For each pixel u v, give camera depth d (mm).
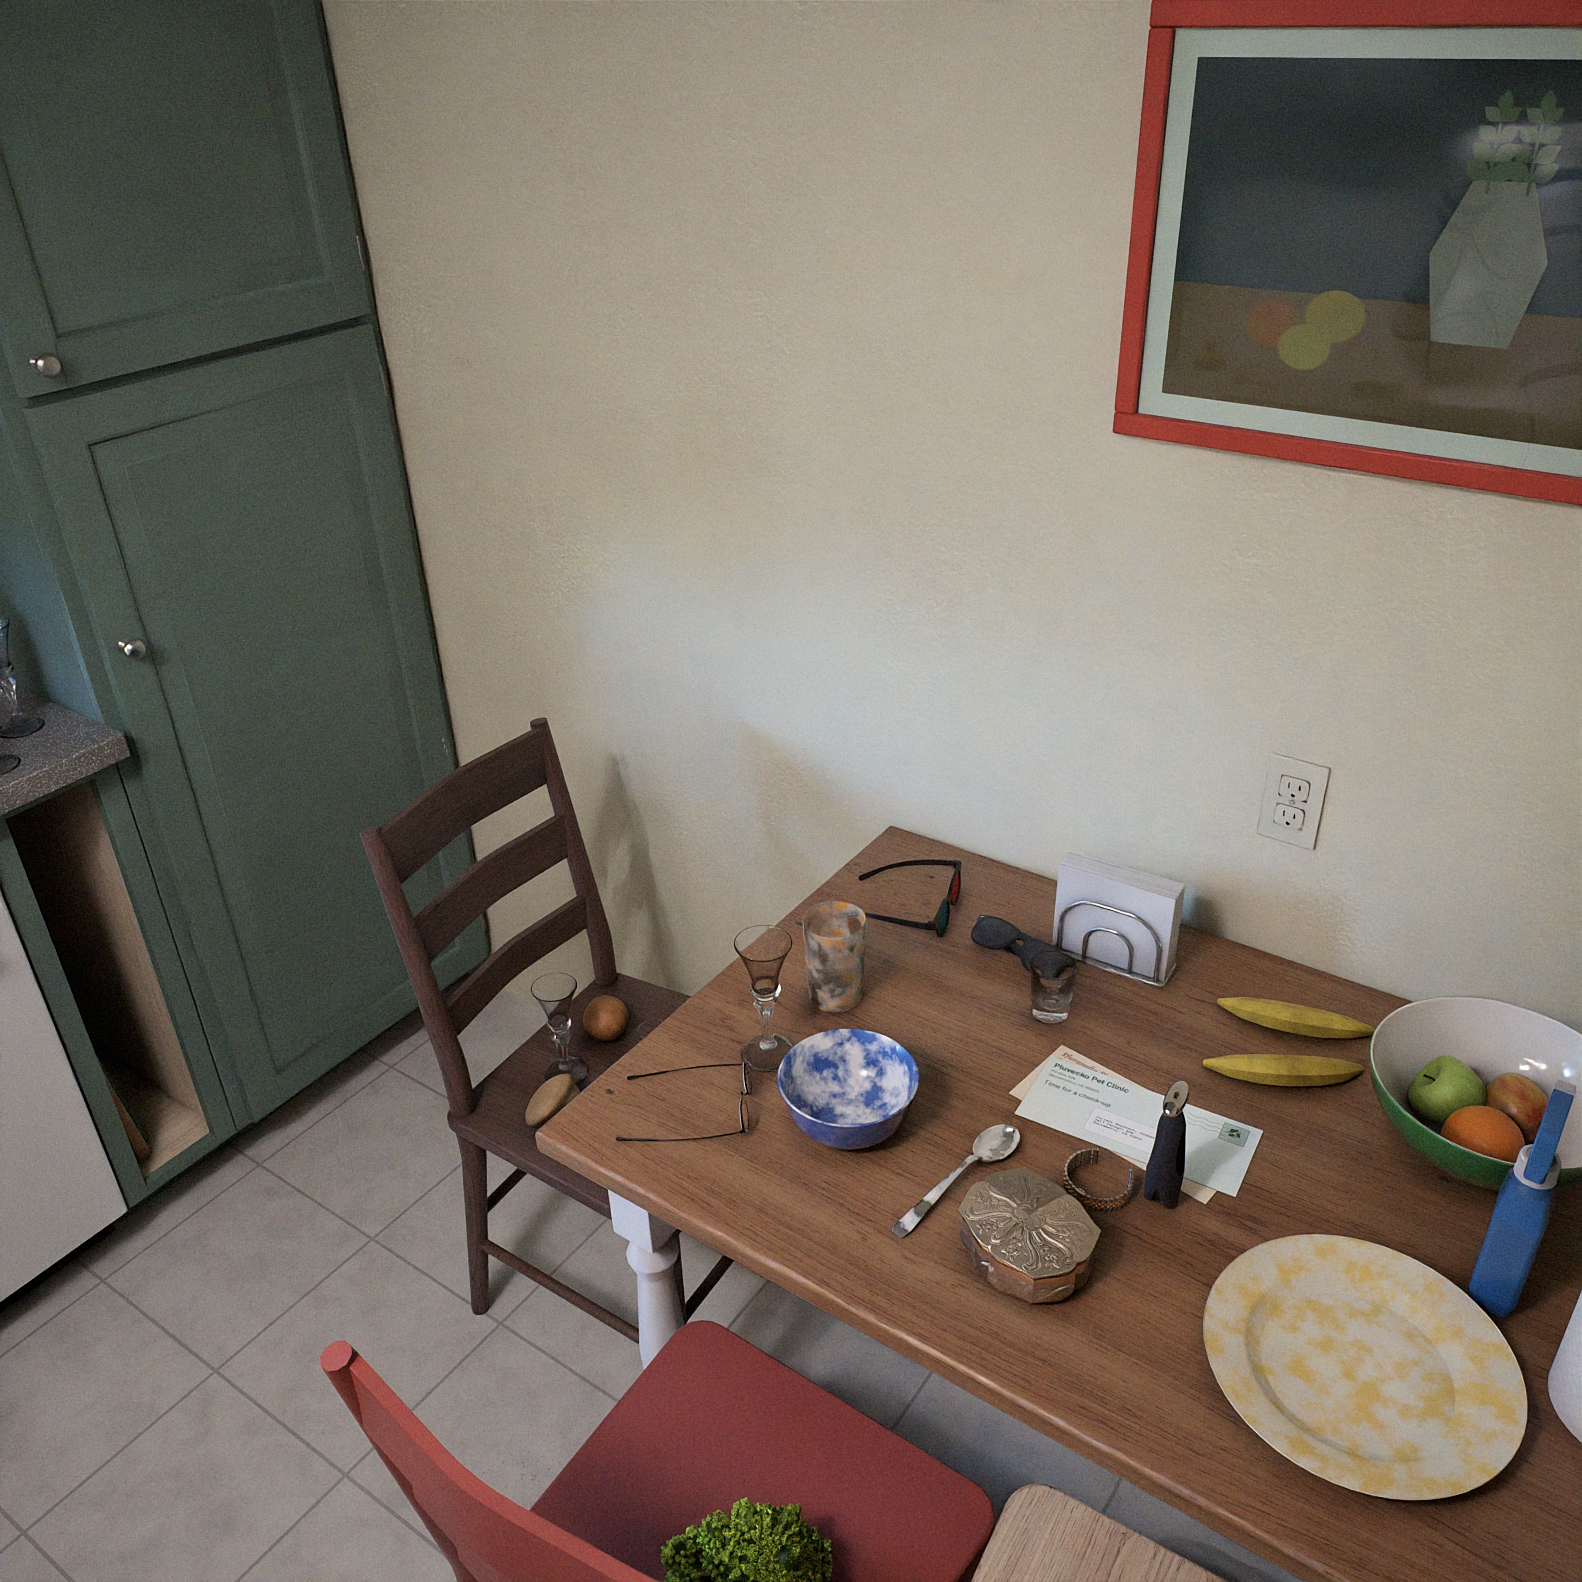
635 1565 1386
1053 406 1589
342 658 2288
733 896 2313
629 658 2200
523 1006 2836
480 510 2250
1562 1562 1068
